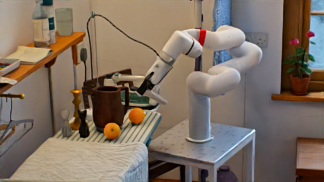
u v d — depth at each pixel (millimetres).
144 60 3745
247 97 3687
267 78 3632
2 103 2394
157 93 3032
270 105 3674
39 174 2326
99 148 2547
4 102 2660
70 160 2441
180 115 3800
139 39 3714
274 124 3702
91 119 2850
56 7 3186
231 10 3561
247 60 3020
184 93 3756
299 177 3250
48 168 2375
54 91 3209
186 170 3358
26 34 2847
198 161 2801
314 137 3677
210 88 2844
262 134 3734
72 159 2450
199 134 2976
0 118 2388
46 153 2507
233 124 3751
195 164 2814
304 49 3652
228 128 3151
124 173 2324
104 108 2674
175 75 3735
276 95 3624
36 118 2999
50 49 2686
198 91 2901
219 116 3754
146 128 2759
